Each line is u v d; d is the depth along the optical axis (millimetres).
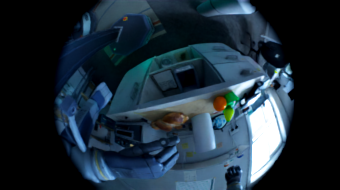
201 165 349
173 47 743
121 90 564
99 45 140
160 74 566
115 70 857
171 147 102
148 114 347
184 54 722
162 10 267
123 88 565
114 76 947
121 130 412
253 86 206
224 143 485
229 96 228
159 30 524
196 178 293
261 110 367
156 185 261
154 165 55
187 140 689
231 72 266
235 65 279
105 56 564
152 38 607
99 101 139
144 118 400
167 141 98
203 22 393
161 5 190
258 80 157
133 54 736
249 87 215
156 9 240
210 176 244
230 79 249
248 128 380
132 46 459
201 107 319
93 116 87
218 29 419
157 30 521
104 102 172
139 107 309
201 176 295
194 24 447
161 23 443
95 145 398
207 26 433
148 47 703
